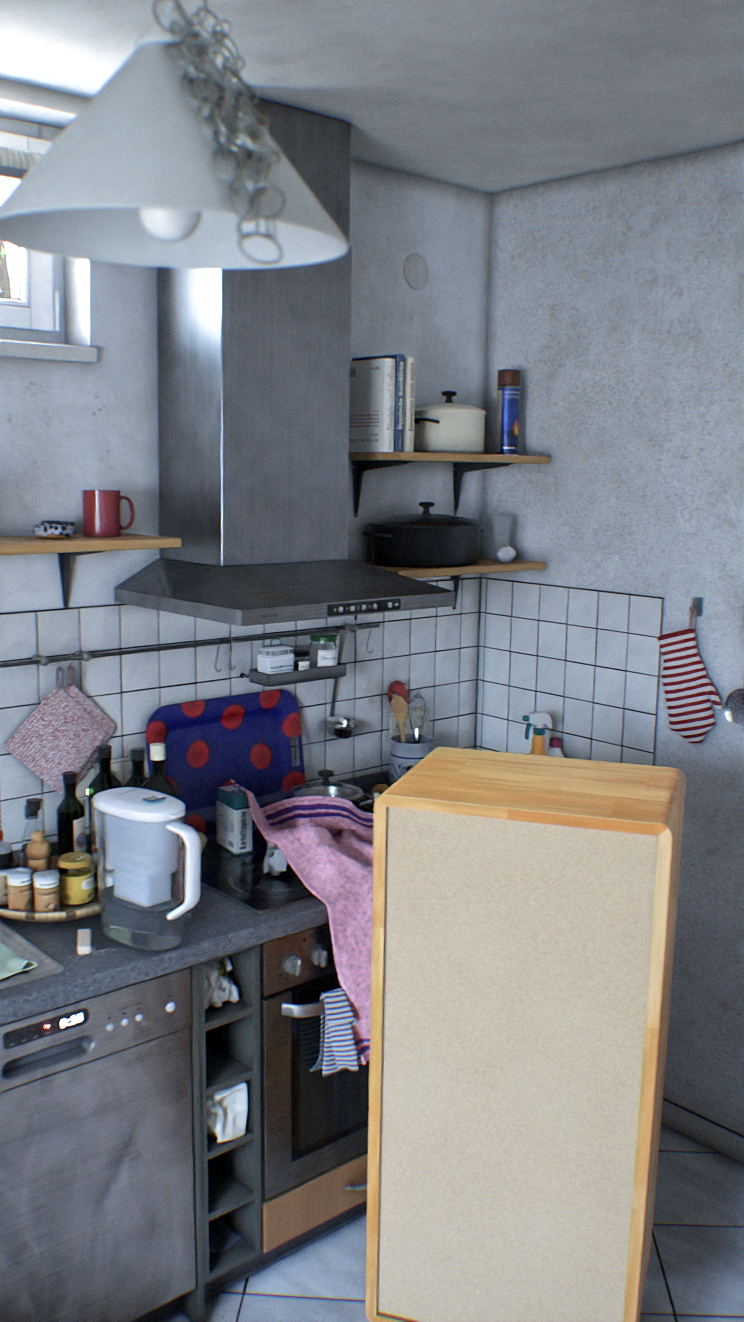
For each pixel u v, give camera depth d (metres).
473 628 3.416
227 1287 2.433
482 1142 2.015
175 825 2.076
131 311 2.545
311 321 2.557
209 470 2.488
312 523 2.636
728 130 2.558
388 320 3.046
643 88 2.291
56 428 2.465
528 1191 2.001
